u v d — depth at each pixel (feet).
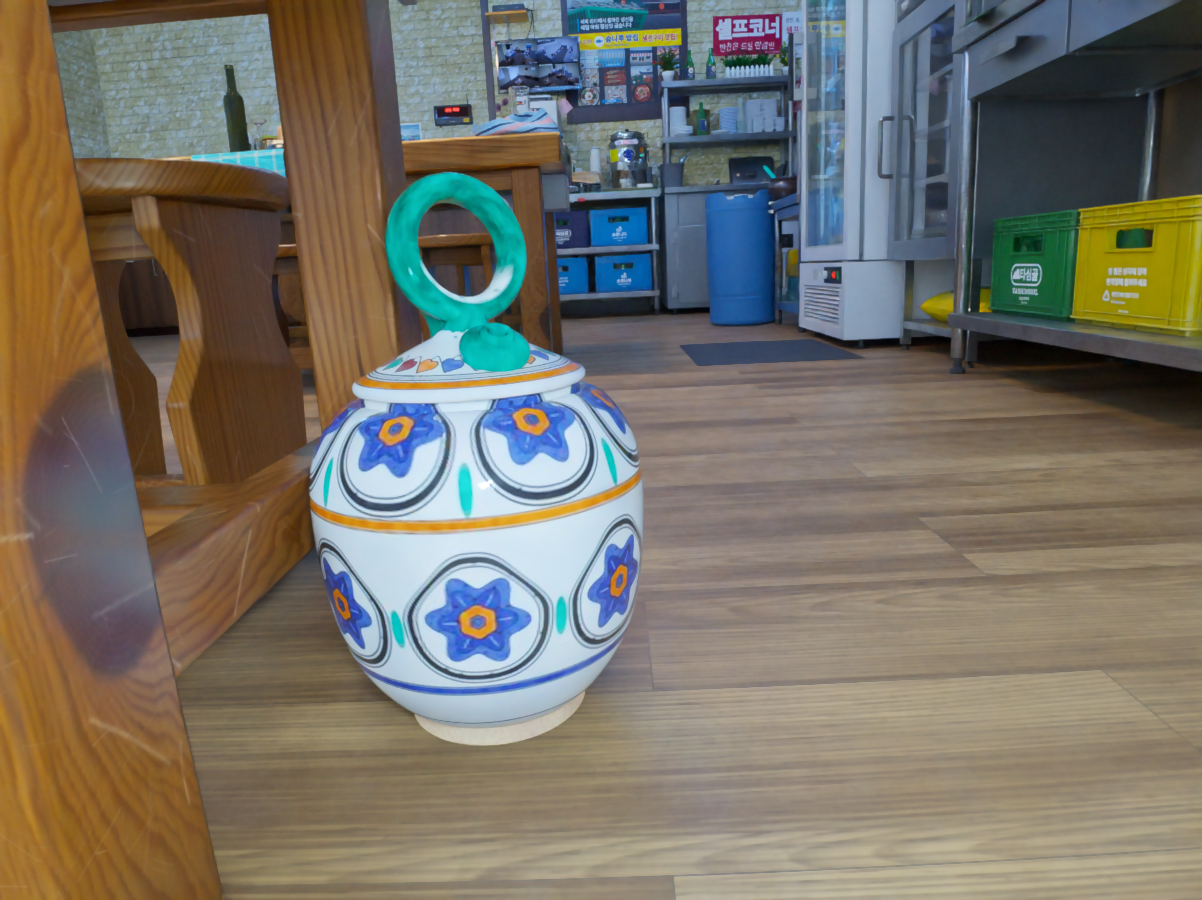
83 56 18.926
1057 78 5.445
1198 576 2.383
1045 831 1.373
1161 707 1.719
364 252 2.285
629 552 1.667
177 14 2.249
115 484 0.980
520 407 1.532
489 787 1.588
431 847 1.424
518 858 1.387
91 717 0.910
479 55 19.317
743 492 3.539
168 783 1.057
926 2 6.988
